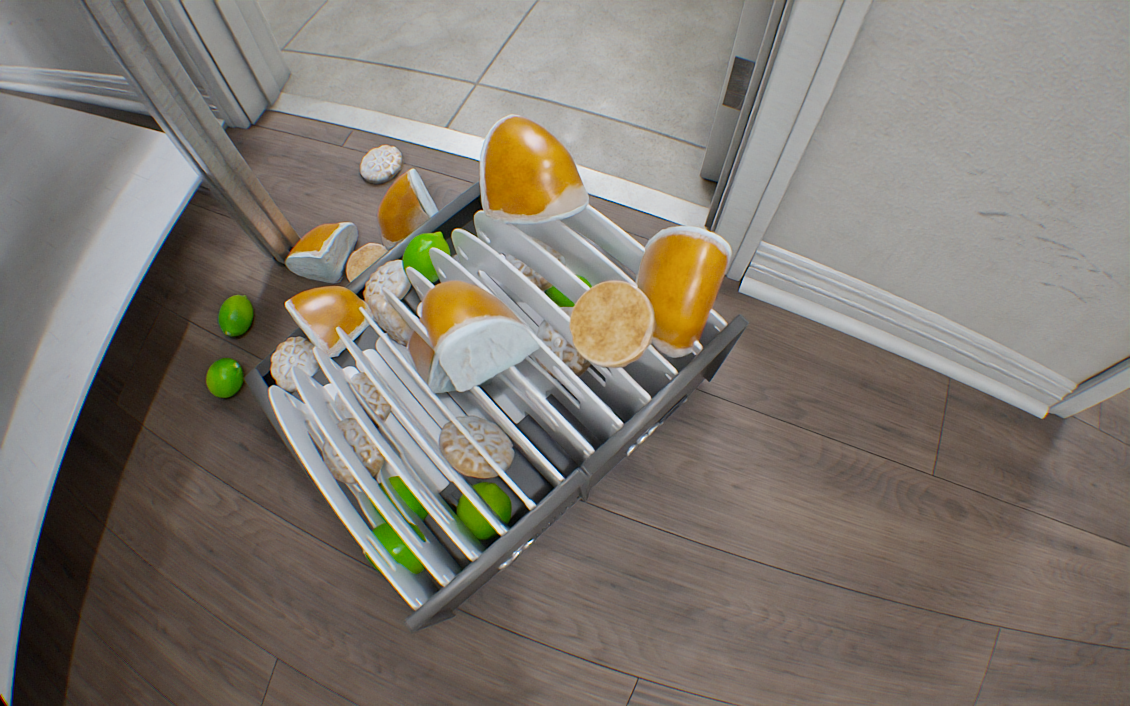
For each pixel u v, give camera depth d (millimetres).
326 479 492
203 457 733
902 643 647
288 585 677
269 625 656
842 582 682
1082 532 681
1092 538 676
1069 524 688
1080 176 400
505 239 606
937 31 369
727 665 650
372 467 584
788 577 687
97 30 362
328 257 773
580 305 497
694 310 467
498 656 655
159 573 669
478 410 655
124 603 646
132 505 701
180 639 637
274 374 682
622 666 652
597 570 694
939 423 753
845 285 738
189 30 689
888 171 539
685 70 968
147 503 704
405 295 707
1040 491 710
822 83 461
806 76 466
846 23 393
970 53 369
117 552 674
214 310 811
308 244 773
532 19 1016
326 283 825
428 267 669
